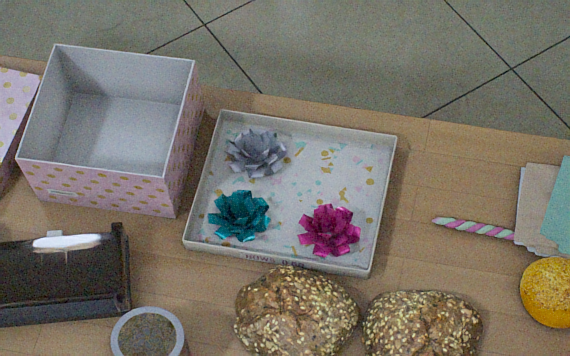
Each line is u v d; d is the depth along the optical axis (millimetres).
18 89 1165
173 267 1099
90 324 1074
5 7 2363
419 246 1102
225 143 1162
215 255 1104
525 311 1066
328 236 1071
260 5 2344
